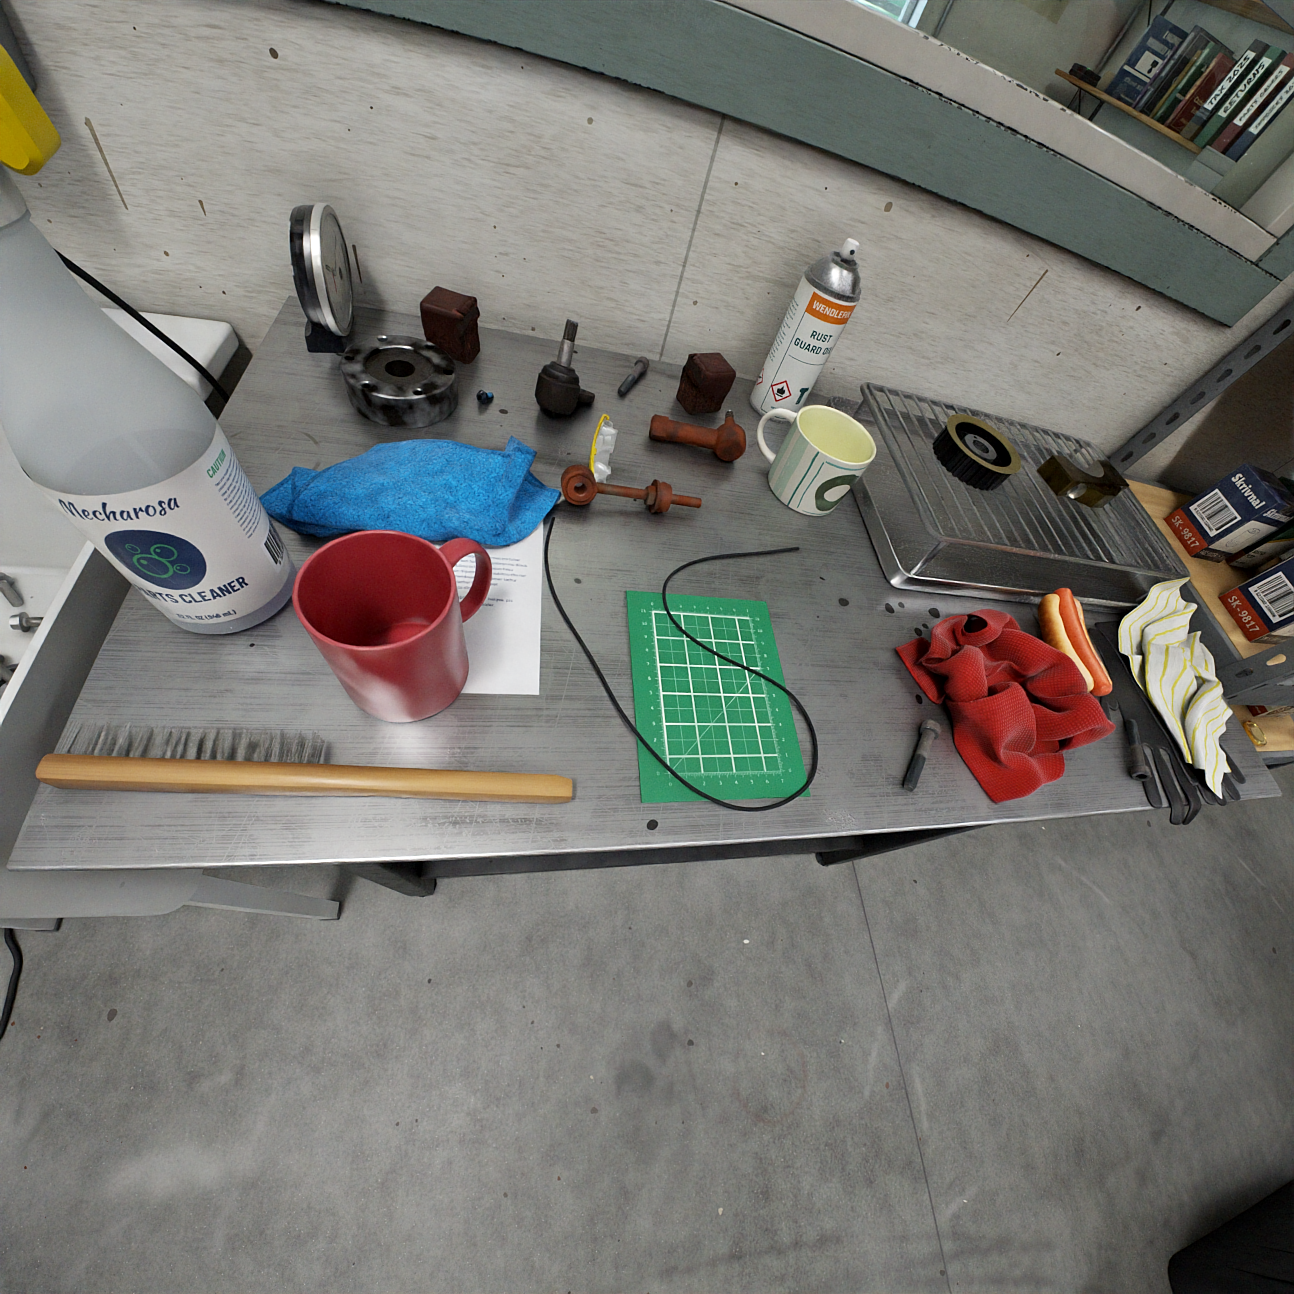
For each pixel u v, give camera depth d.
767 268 0.538
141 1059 0.799
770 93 0.405
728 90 0.402
